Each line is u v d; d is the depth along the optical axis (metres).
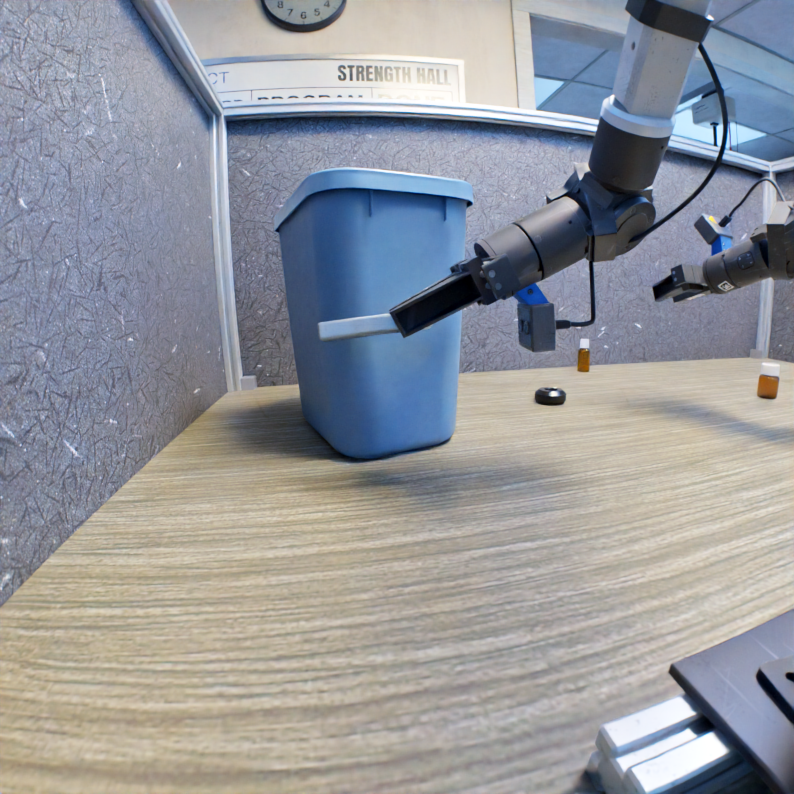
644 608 0.211
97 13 0.297
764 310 1.075
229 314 0.818
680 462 0.407
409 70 1.326
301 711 0.161
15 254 0.242
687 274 0.503
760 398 0.646
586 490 0.363
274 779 0.128
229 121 0.753
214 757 0.135
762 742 0.094
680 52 0.210
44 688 0.152
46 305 0.282
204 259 0.722
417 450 0.484
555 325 0.353
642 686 0.161
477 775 0.130
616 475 0.389
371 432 0.443
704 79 2.437
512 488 0.377
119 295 0.408
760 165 0.963
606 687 0.164
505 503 0.350
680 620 0.197
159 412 0.505
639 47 0.215
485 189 0.879
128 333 0.429
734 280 0.477
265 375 0.888
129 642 0.192
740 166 0.966
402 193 0.391
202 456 0.480
